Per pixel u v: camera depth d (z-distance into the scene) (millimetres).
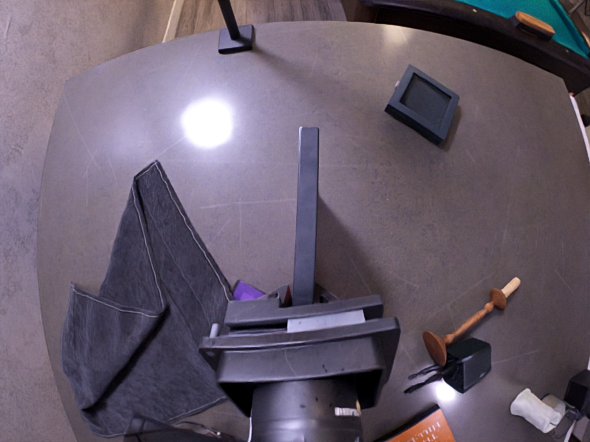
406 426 320
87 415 339
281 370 117
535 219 344
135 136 404
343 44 397
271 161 383
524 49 570
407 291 353
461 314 342
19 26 336
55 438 395
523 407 274
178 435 74
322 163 378
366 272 359
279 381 116
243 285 354
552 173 348
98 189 399
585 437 754
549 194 345
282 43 403
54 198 407
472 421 315
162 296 366
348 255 363
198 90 404
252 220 376
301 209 182
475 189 359
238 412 349
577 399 244
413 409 331
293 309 144
